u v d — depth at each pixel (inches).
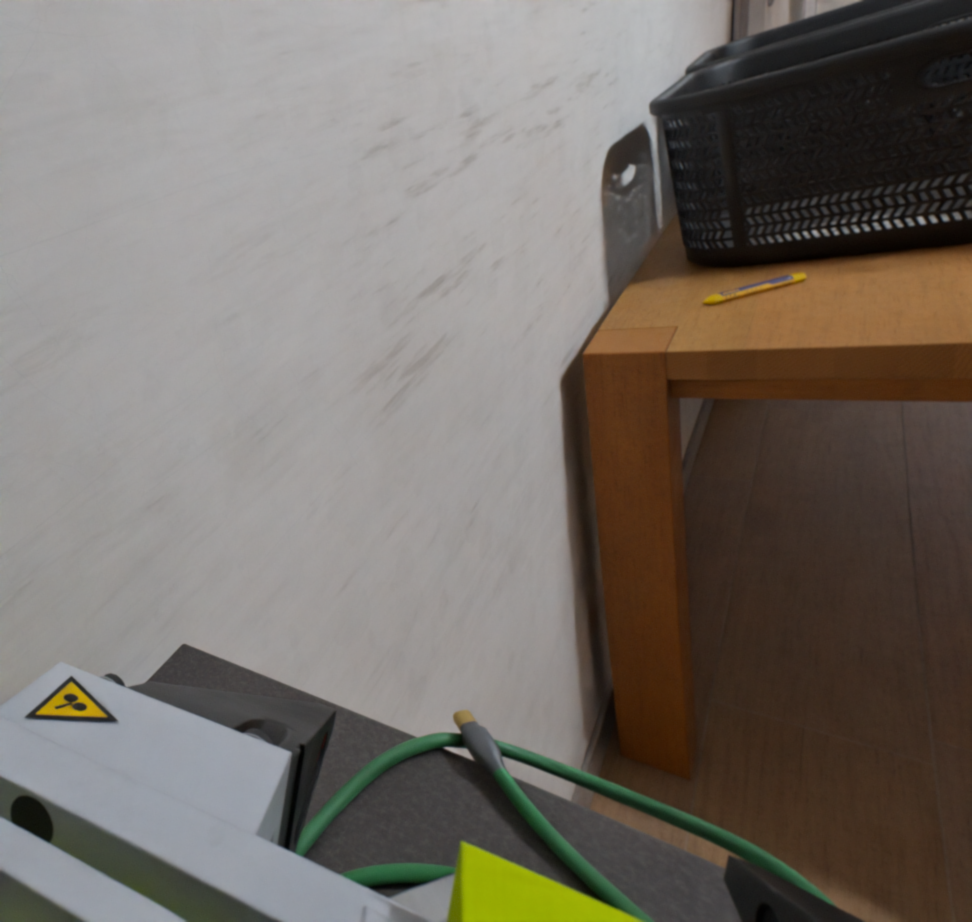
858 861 36.63
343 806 10.40
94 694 4.22
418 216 23.27
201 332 15.50
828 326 29.98
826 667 46.27
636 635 39.85
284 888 2.83
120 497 13.92
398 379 22.60
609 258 42.86
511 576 31.60
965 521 54.10
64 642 13.02
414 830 9.87
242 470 16.76
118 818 3.12
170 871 2.89
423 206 23.53
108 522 13.71
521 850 9.21
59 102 12.48
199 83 15.16
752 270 37.94
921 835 37.00
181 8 14.67
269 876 2.88
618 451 35.82
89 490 13.33
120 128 13.56
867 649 46.70
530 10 30.53
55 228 12.53
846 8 51.83
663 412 33.55
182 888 2.87
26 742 3.60
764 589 53.15
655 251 45.74
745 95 34.60
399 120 22.04
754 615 51.29
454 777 10.42
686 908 8.19
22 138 11.95
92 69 13.00
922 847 36.55
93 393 13.32
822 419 70.09
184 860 2.92
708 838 9.03
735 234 38.03
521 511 32.30
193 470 15.47
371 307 21.11
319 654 19.67
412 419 23.46
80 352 13.05
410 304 23.05
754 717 44.48
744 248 38.15
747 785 41.03
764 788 40.67
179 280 14.93
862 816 38.32
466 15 25.56
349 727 11.85
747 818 39.52
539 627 35.03
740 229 37.78
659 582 37.52
